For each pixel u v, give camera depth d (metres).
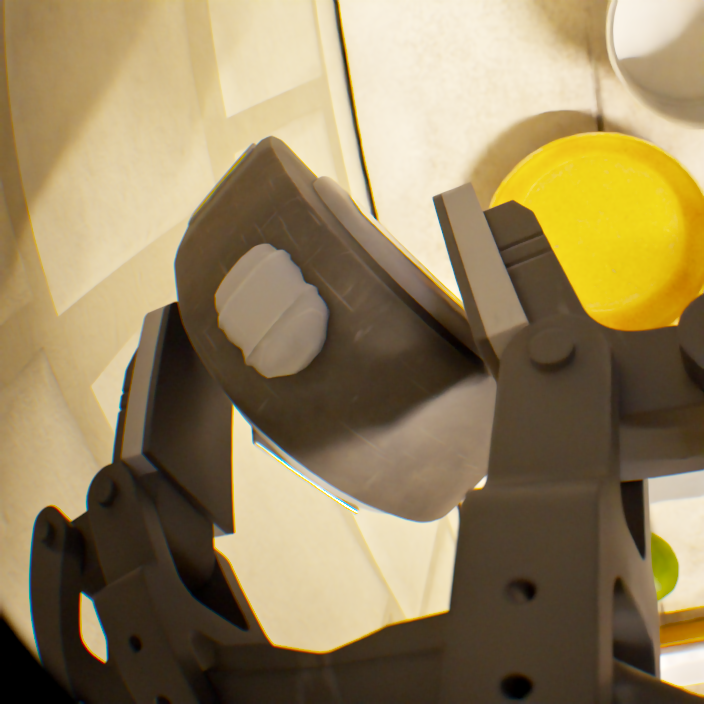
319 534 0.288
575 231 0.457
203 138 0.256
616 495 0.059
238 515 0.221
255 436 0.089
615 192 0.450
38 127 0.145
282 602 0.227
